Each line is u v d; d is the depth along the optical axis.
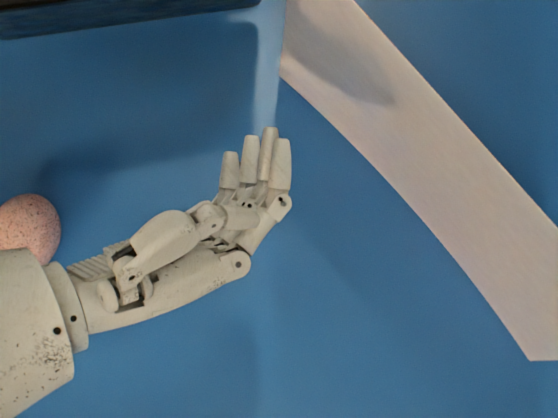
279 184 0.613
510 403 0.898
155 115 0.927
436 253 0.914
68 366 0.570
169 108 0.928
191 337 0.902
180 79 0.932
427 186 0.788
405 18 0.942
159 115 0.927
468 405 0.897
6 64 0.931
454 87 0.934
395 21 0.942
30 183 0.917
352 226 0.916
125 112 0.927
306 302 0.907
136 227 0.914
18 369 0.556
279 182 0.613
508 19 0.943
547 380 0.901
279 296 0.907
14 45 0.934
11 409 0.562
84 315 0.577
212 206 0.569
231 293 0.907
